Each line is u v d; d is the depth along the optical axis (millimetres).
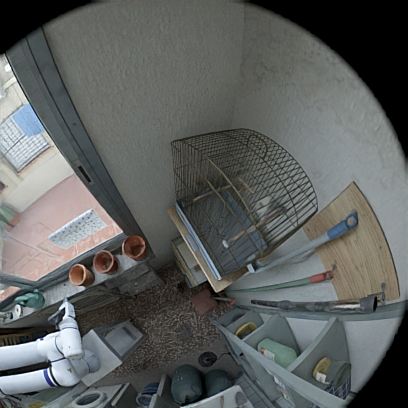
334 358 135
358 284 140
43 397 507
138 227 678
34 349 379
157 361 1257
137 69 160
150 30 78
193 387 768
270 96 198
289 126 215
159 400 652
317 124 143
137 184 469
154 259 1248
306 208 293
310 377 140
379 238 78
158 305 1549
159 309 1529
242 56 151
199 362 1212
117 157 345
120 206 501
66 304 578
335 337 173
